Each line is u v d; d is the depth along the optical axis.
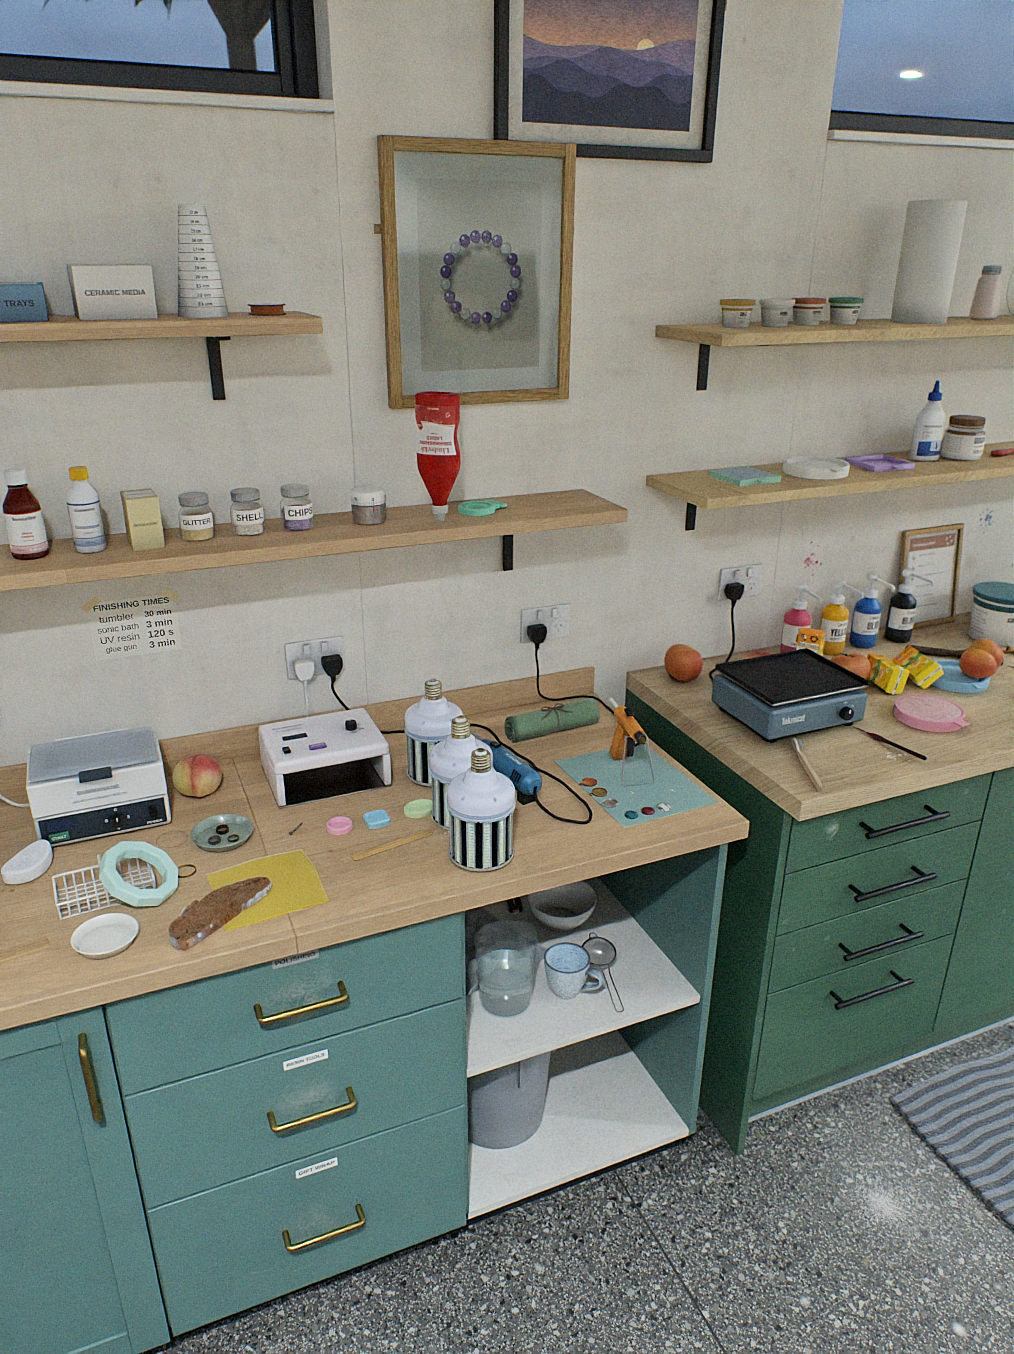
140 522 1.577
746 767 1.858
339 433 1.781
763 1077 2.047
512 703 2.131
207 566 1.587
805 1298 1.830
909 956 2.093
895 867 1.958
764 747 1.904
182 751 1.873
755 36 1.811
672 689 2.151
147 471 1.676
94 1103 1.376
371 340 1.742
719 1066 2.126
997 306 2.102
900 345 2.204
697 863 1.850
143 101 1.468
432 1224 1.813
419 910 1.500
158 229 1.548
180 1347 1.743
